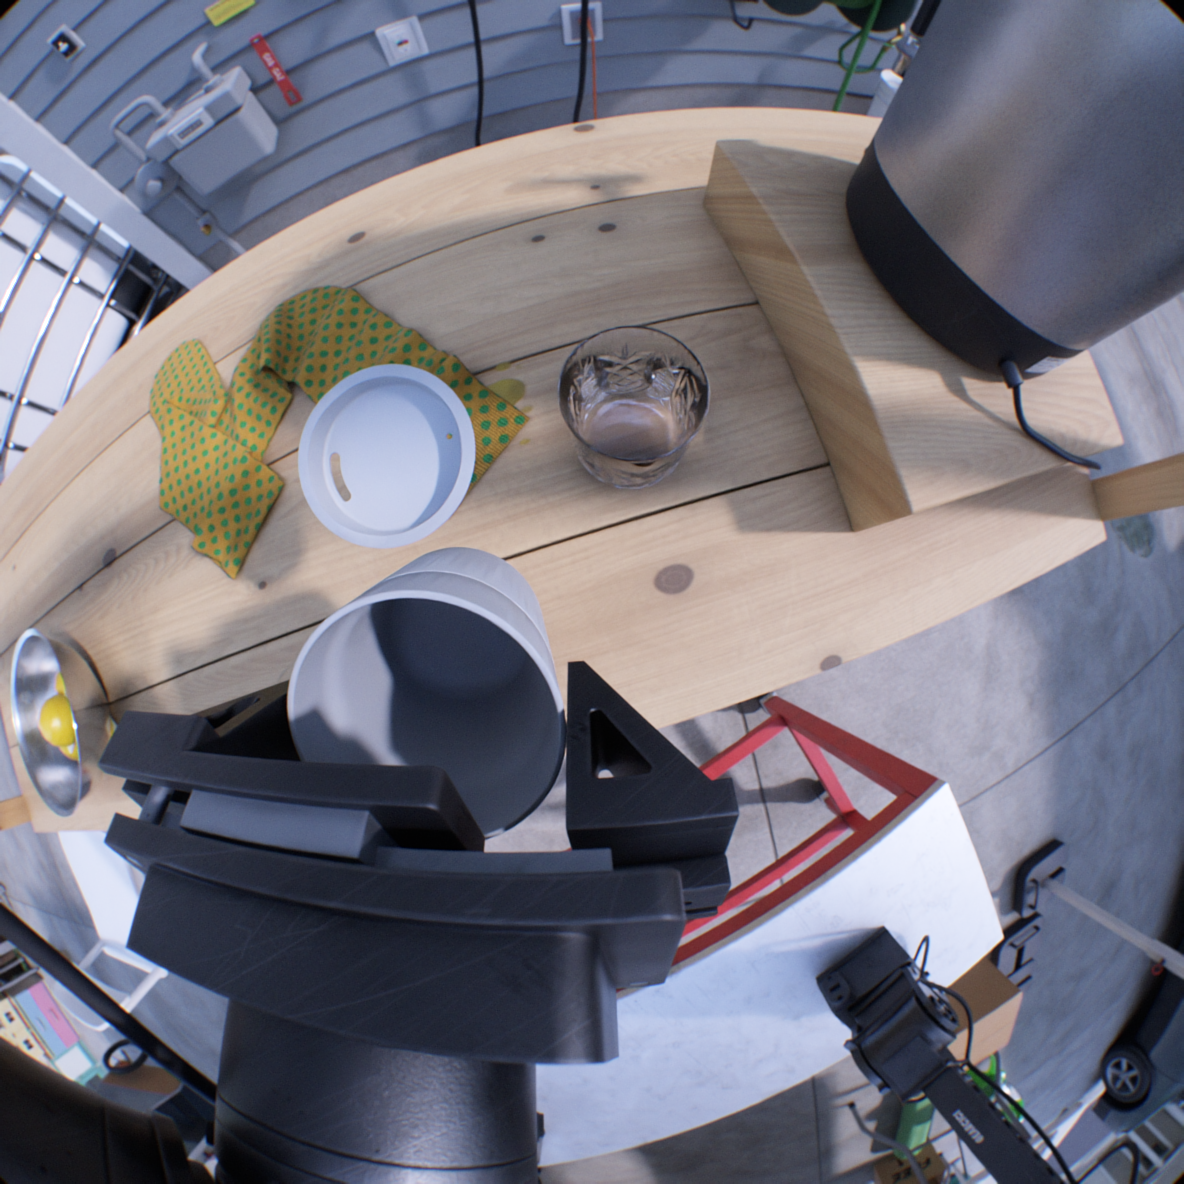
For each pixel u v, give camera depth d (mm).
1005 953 984
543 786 117
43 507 383
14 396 677
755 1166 1037
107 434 378
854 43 725
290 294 369
